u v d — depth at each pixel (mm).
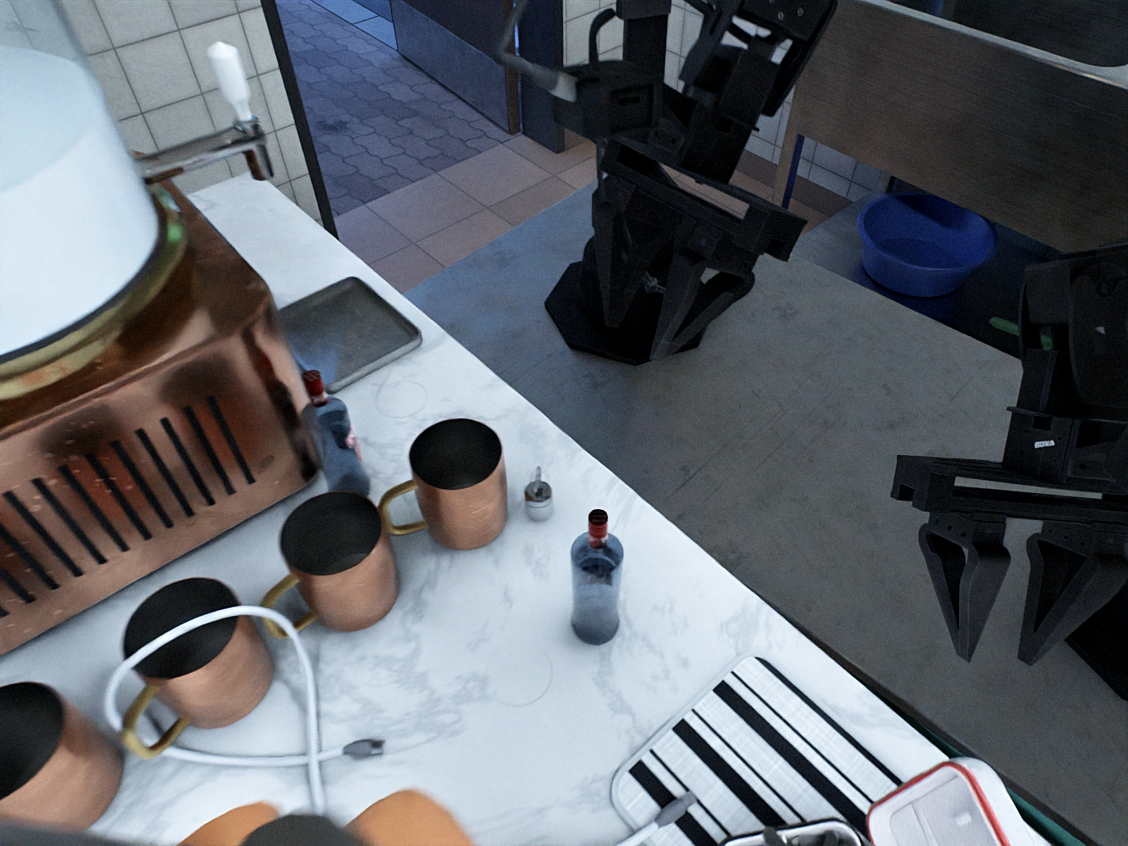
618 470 849
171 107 1979
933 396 914
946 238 2181
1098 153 1407
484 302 1038
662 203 522
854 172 2503
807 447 867
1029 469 442
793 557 775
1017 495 465
